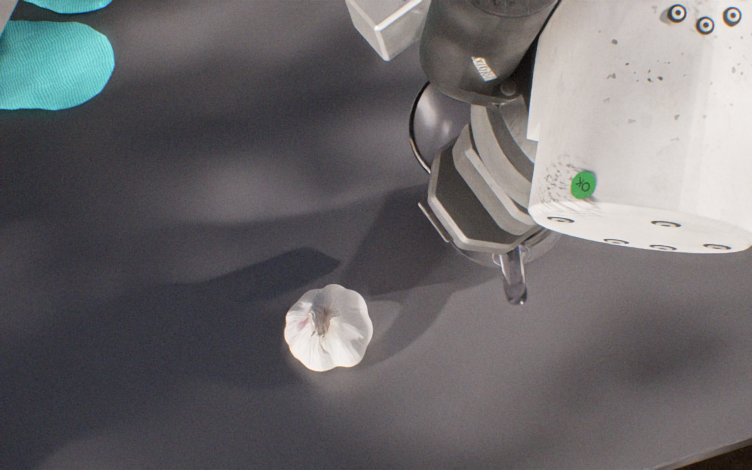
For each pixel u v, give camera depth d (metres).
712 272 0.657
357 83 0.745
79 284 0.725
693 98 0.298
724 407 0.627
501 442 0.641
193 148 0.748
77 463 0.680
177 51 0.779
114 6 0.803
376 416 0.659
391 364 0.669
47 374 0.705
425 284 0.684
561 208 0.311
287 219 0.717
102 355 0.704
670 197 0.296
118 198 0.744
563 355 0.653
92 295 0.720
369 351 0.675
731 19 0.300
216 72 0.767
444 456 0.644
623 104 0.302
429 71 0.383
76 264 0.731
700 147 0.298
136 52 0.785
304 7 0.775
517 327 0.664
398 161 0.718
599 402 0.640
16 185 0.761
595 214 0.308
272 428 0.667
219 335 0.695
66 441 0.686
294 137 0.738
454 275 0.683
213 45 0.776
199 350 0.694
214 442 0.670
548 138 0.320
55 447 0.686
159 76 0.774
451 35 0.332
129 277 0.721
